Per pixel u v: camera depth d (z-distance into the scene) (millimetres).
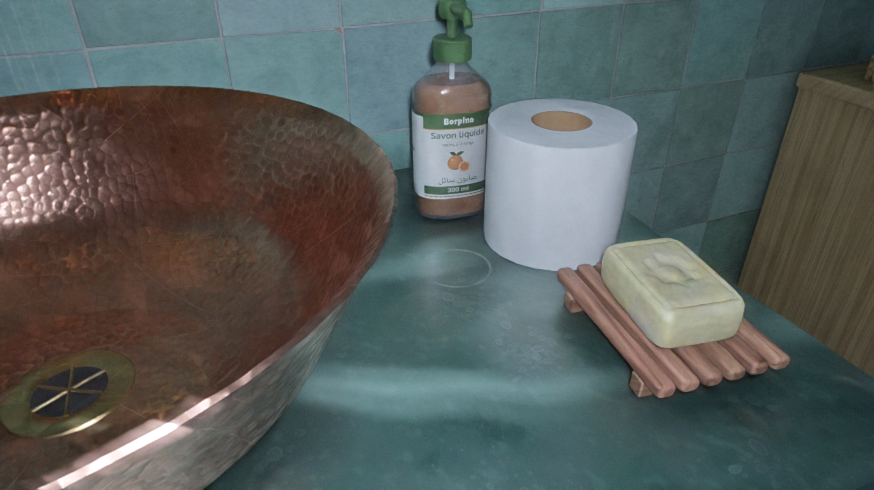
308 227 365
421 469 292
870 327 746
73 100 409
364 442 307
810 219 792
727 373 322
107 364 338
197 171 415
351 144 340
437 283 428
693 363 326
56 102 406
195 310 377
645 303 334
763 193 853
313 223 361
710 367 321
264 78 511
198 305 378
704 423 316
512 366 354
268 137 394
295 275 361
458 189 495
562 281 400
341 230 327
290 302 346
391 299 412
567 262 437
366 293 418
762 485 284
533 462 295
